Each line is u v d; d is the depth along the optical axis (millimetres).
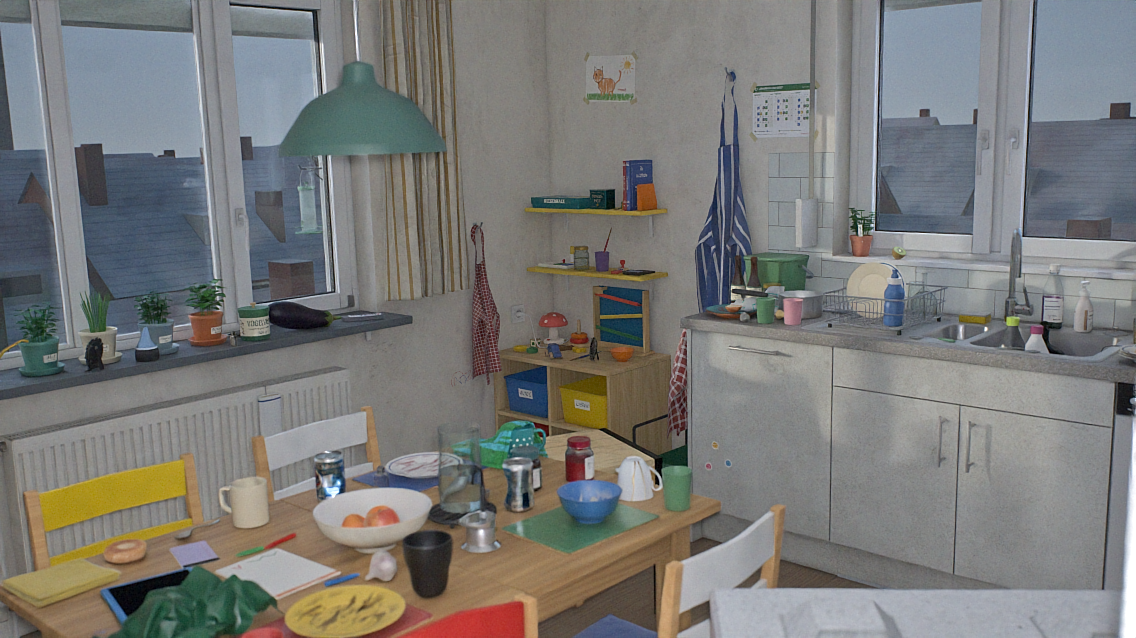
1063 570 3210
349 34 4355
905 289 3735
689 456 4129
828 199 4201
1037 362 3133
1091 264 3687
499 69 4889
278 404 3993
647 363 4730
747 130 4408
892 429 3526
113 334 3589
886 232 4166
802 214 4154
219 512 3903
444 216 4535
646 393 4746
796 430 3780
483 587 2021
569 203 4889
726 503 4040
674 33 4585
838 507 3709
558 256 5249
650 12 4655
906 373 3463
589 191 5049
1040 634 1656
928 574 3585
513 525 2324
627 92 4805
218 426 3858
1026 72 3721
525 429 2825
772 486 3885
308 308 4113
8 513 3468
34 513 2380
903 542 3559
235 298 4135
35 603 1997
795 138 4262
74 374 3420
